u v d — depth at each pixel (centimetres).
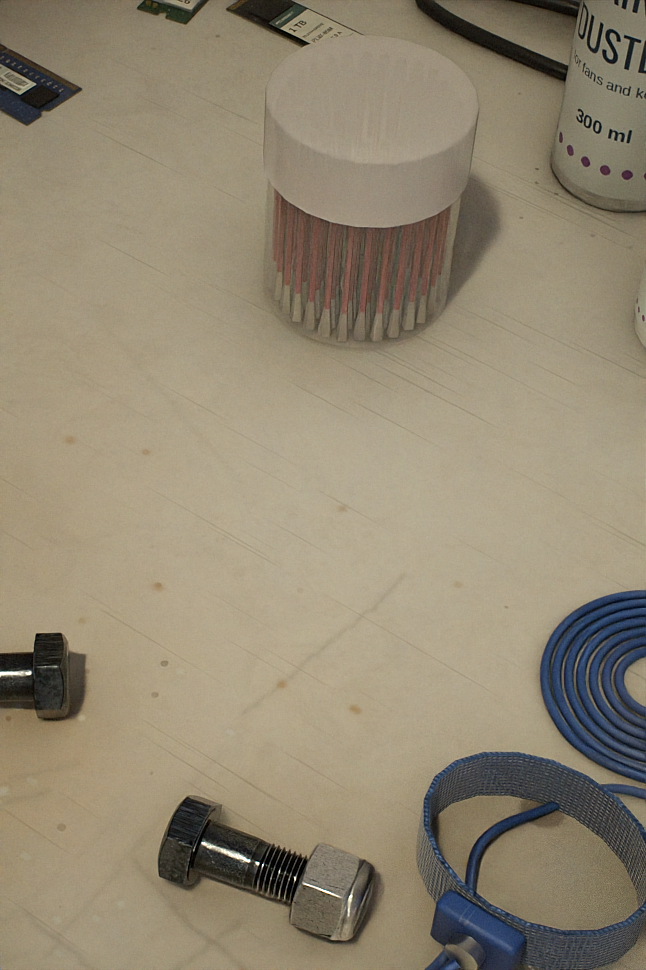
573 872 50.9
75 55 73.8
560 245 67.8
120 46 74.4
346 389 62.5
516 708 54.3
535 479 60.2
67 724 53.2
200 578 56.9
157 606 56.1
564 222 68.7
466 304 65.5
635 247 67.9
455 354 63.8
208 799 51.8
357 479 59.9
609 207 68.9
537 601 57.0
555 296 66.0
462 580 57.4
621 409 62.5
